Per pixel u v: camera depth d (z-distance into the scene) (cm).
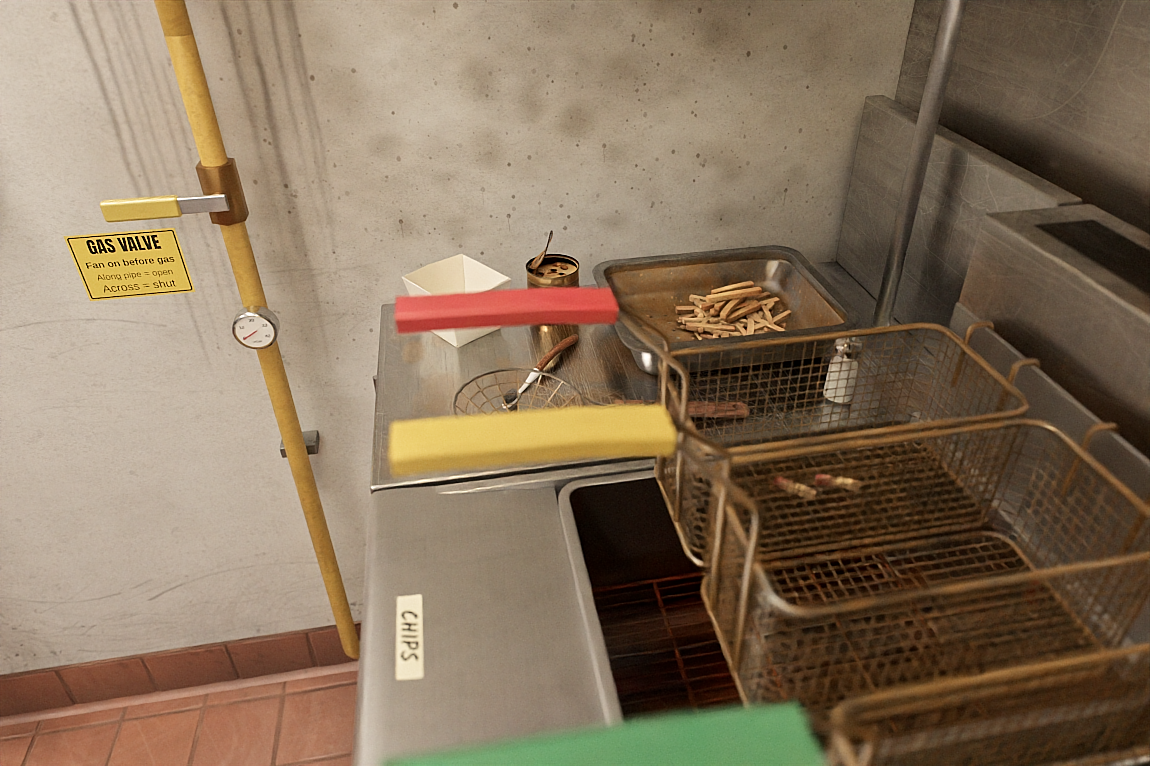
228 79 104.5
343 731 159.6
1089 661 48.1
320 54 104.8
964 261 98.3
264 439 137.0
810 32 114.8
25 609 148.5
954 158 98.0
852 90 120.9
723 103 118.4
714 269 120.5
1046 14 90.5
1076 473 66.2
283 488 143.6
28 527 138.4
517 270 127.7
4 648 153.0
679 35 111.8
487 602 73.8
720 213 128.5
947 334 80.1
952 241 100.3
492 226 122.7
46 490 134.8
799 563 72.9
